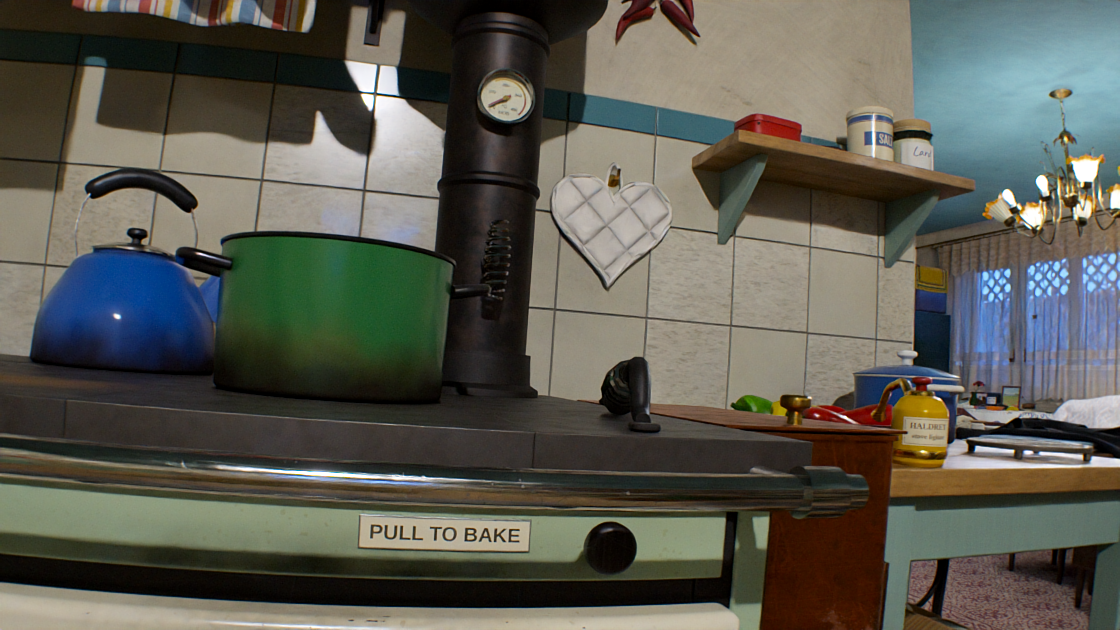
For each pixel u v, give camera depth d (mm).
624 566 370
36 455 253
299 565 359
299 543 360
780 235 1209
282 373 491
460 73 859
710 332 1168
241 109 1009
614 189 1140
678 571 409
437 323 559
